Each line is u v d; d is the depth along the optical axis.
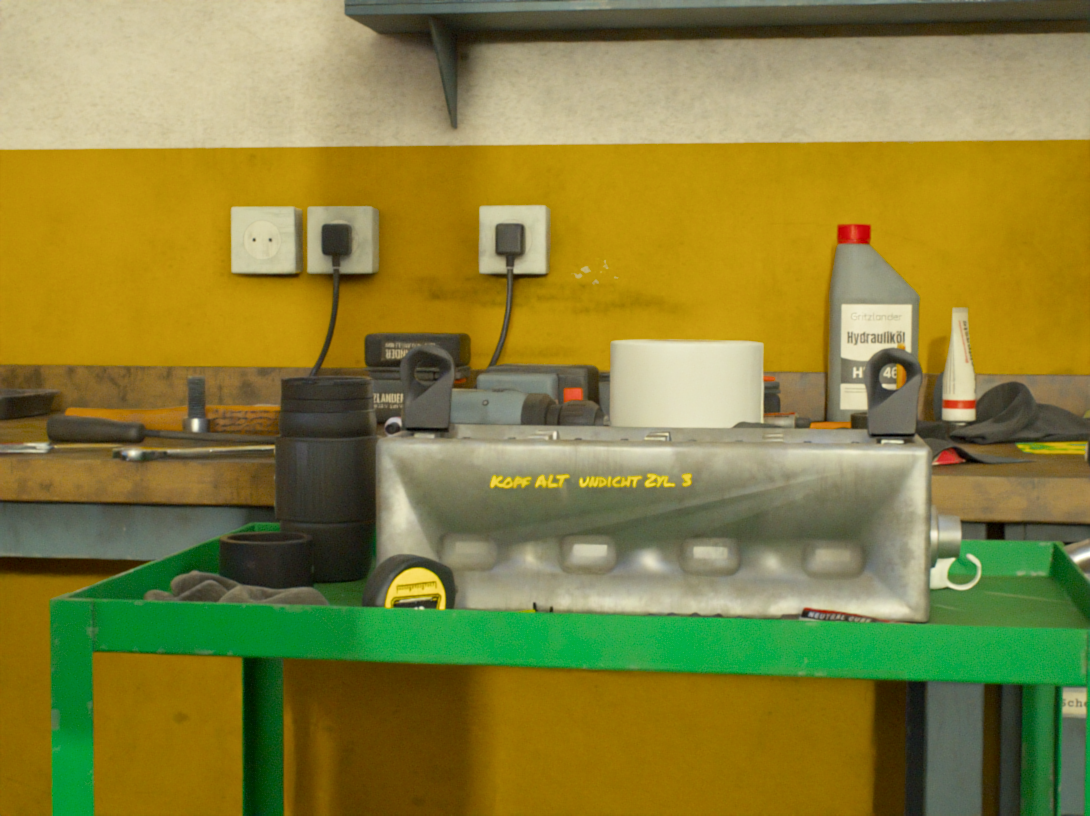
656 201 2.410
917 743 2.292
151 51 2.505
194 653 1.283
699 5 2.219
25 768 2.592
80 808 1.298
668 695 2.444
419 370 2.270
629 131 2.410
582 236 2.427
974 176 2.345
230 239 2.502
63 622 1.293
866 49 2.357
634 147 2.410
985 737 1.907
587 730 2.463
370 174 2.467
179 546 1.833
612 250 2.422
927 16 2.280
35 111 2.535
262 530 1.719
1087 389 2.292
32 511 1.856
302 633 1.269
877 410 1.447
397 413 2.259
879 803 2.408
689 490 1.388
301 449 1.553
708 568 1.412
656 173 2.408
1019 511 1.656
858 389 2.232
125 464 1.785
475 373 2.411
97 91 2.520
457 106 2.444
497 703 2.480
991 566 1.617
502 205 2.442
